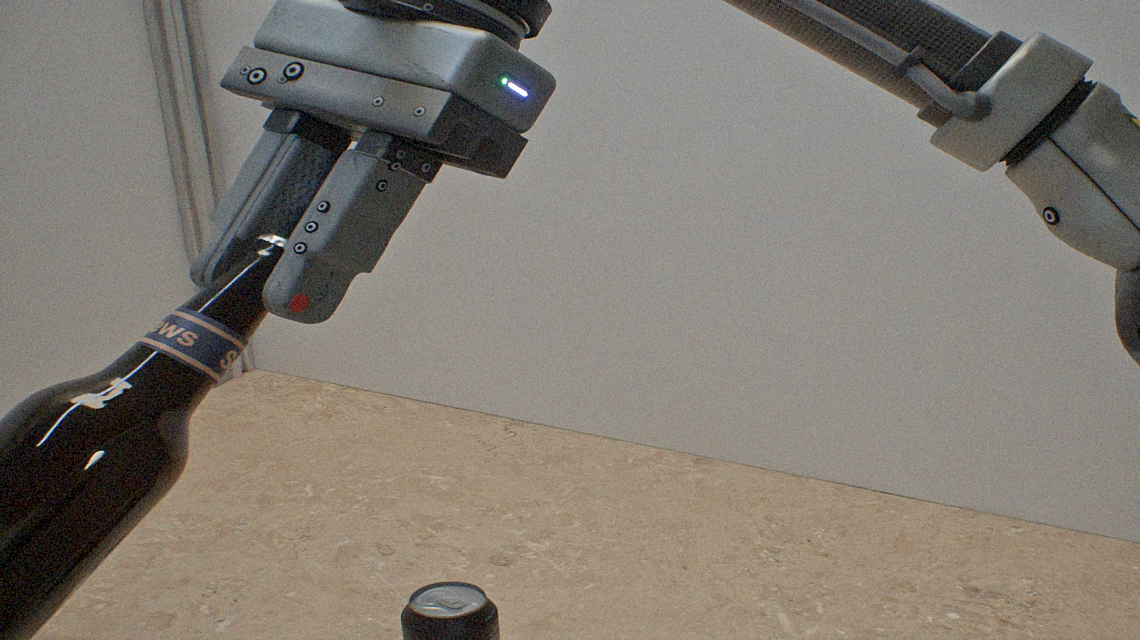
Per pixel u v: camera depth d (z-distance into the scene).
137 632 1.261
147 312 1.594
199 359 0.604
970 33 0.633
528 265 1.492
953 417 1.386
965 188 1.282
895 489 1.445
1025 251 1.286
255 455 1.525
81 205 1.491
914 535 1.385
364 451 1.531
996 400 1.361
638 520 1.411
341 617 1.278
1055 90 0.618
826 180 1.328
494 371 1.569
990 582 1.318
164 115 1.543
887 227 1.325
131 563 1.353
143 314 1.591
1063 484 1.373
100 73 1.470
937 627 1.260
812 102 1.300
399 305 1.578
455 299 1.546
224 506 1.438
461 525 1.406
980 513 1.418
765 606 1.288
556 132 1.411
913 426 1.406
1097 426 1.334
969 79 0.625
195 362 0.603
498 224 1.483
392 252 1.550
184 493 1.460
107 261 1.535
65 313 1.508
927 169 1.287
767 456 1.485
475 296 1.535
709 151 1.359
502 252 1.497
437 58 0.600
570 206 1.442
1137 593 1.301
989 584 1.315
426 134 0.592
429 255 1.534
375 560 1.355
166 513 1.428
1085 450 1.349
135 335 1.589
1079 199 0.631
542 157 1.429
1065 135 0.625
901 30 0.628
